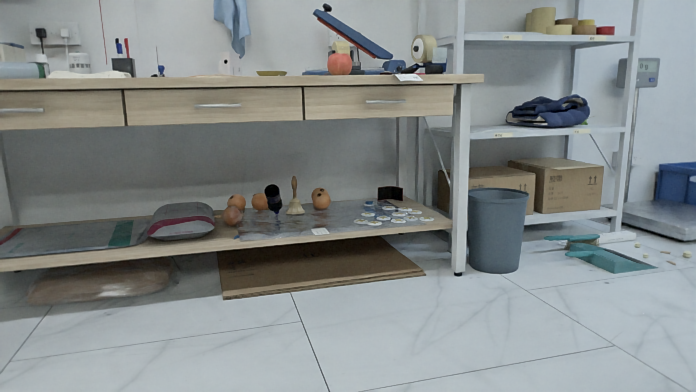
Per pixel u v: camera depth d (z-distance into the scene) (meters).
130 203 2.135
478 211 1.839
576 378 1.179
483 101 2.478
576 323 1.458
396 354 1.305
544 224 2.548
